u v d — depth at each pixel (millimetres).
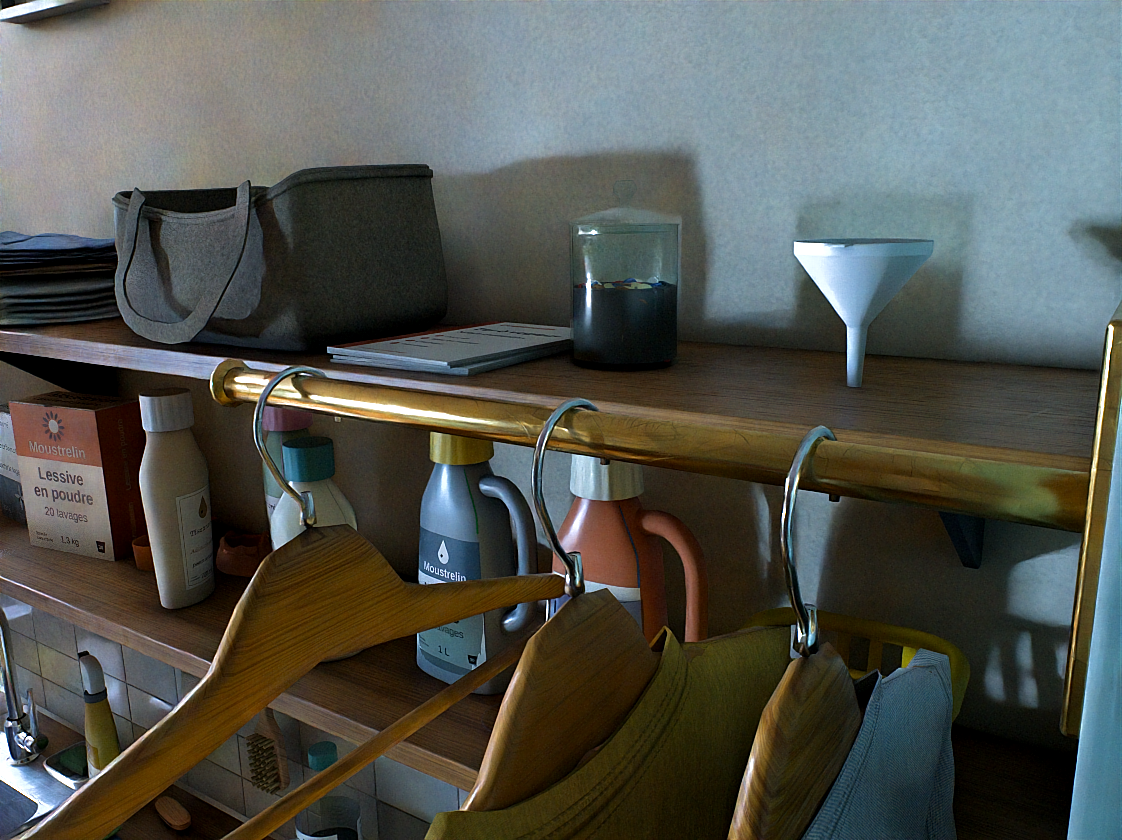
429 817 1205
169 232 875
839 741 306
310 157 1099
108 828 332
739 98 797
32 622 1739
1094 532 204
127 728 1614
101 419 1166
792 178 785
